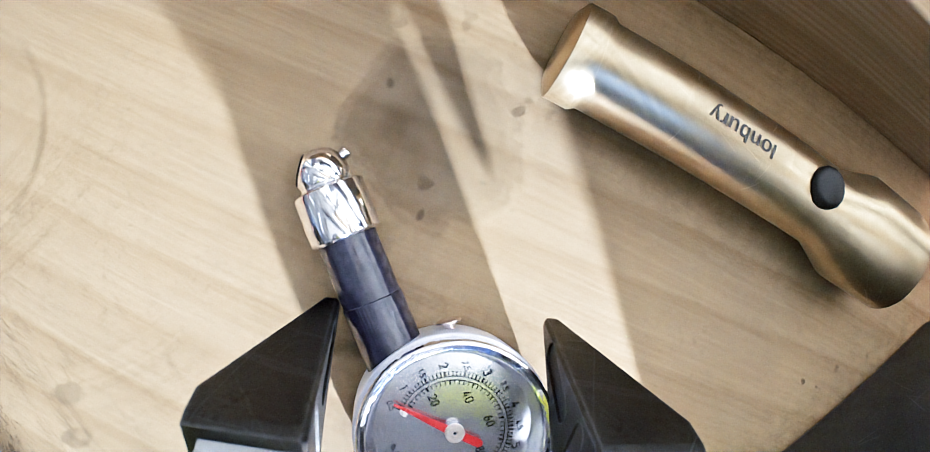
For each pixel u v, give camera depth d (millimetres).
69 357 160
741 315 193
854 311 202
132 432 163
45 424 158
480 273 180
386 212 176
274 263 171
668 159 173
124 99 164
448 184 179
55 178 160
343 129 174
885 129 200
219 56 169
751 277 194
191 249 167
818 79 197
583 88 159
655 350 188
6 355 156
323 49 174
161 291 165
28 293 158
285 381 123
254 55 171
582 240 185
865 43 160
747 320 193
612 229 186
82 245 161
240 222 169
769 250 195
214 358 167
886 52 157
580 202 185
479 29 181
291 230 172
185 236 167
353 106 175
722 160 163
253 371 124
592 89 160
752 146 160
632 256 187
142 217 165
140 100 165
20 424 156
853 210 163
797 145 164
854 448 168
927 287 210
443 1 179
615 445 117
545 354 165
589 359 151
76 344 160
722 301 192
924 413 157
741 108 161
